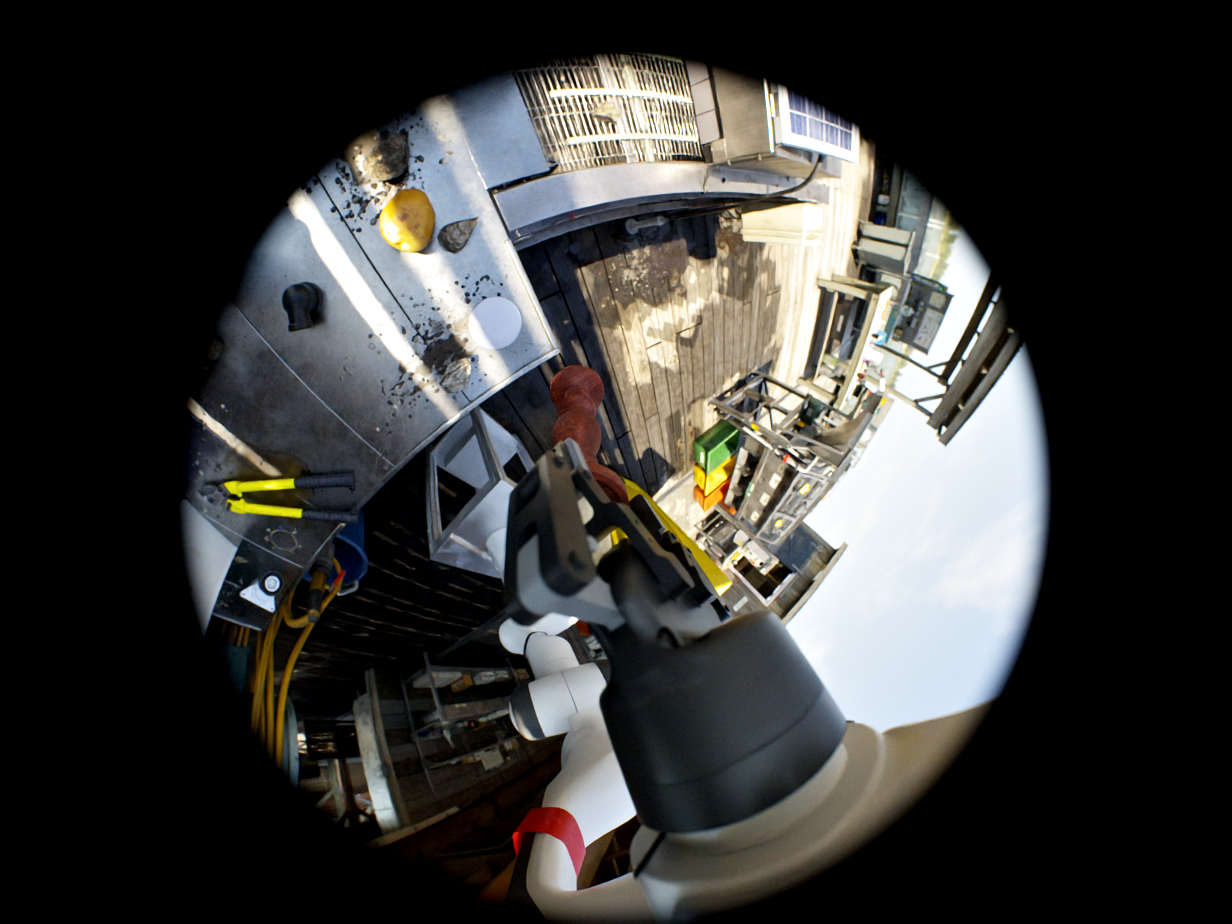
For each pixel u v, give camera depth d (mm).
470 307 306
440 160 131
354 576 937
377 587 1425
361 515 1046
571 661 484
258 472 196
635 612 66
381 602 1519
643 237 1031
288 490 251
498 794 1786
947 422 2207
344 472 318
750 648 53
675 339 1646
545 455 89
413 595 1700
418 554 1520
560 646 518
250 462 179
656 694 51
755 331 2046
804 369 3249
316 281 142
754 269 1525
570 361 1357
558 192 241
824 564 4980
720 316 1707
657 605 72
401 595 1618
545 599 53
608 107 144
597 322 1282
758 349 2255
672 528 1937
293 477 250
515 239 352
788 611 4985
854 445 1349
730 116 151
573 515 71
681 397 2086
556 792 141
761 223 613
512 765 2399
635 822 808
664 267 1218
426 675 2128
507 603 57
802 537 5517
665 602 79
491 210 220
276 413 188
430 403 363
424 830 891
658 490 2858
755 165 250
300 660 1154
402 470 1144
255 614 252
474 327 318
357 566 971
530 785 2255
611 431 1895
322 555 403
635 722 50
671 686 51
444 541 696
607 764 181
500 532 795
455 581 1907
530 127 145
